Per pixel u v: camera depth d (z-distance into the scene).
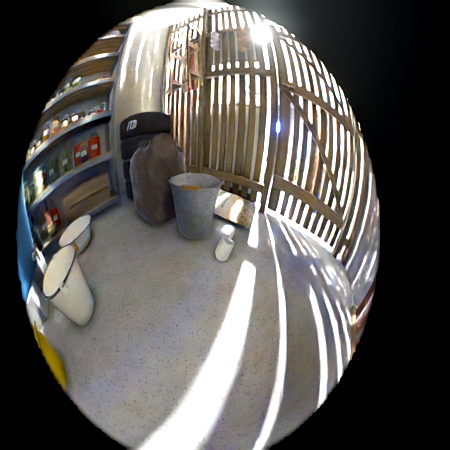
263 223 0.847
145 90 0.897
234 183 1.077
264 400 0.128
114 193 0.986
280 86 0.414
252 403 0.134
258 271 0.511
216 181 0.666
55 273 0.187
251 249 0.625
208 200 0.550
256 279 0.478
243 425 0.080
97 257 0.503
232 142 0.958
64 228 0.509
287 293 0.404
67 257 0.260
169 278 0.476
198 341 0.304
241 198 0.930
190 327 0.337
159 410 0.127
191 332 0.325
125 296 0.385
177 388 0.191
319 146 0.421
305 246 0.648
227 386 0.195
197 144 1.135
